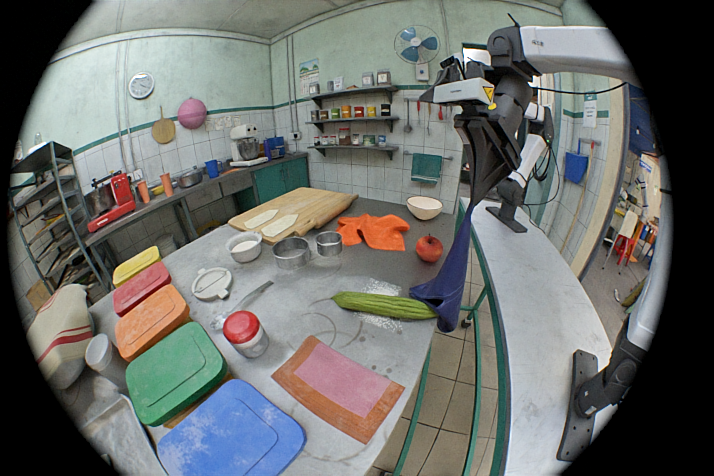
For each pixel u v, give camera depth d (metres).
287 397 0.194
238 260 0.454
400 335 0.280
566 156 0.834
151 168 1.302
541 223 1.241
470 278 1.455
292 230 0.581
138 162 1.163
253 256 0.466
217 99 1.685
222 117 1.823
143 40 0.647
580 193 0.729
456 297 0.270
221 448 0.081
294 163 2.282
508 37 0.113
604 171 0.428
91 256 0.714
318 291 0.384
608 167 0.394
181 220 1.672
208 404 0.124
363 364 0.241
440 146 1.575
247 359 0.243
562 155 0.900
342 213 0.715
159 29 0.712
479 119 0.172
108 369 0.101
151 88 0.990
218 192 1.543
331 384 0.213
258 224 0.626
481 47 0.946
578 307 0.185
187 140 1.561
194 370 0.157
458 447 0.399
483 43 0.888
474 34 0.882
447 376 0.784
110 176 0.776
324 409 0.179
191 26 0.960
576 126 0.673
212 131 1.780
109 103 0.687
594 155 0.513
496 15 0.645
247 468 0.069
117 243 1.087
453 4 0.792
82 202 0.700
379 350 0.260
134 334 0.172
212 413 0.116
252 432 0.107
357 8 1.207
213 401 0.129
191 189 1.301
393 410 0.173
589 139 0.535
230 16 1.069
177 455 0.052
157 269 0.330
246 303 0.352
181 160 1.570
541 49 0.083
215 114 1.737
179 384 0.133
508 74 0.159
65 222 0.540
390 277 0.408
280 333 0.294
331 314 0.331
